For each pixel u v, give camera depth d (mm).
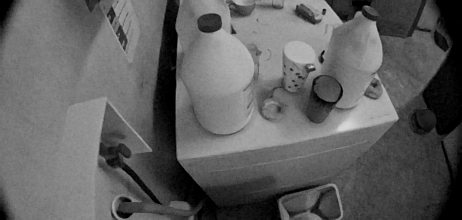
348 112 579
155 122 836
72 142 284
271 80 658
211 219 1372
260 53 579
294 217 1309
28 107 216
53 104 279
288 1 888
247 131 581
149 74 831
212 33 365
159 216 503
